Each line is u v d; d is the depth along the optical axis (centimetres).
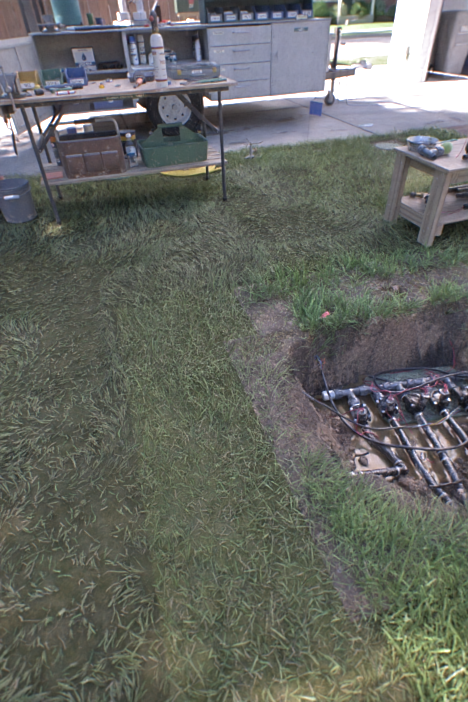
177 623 95.2
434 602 97.2
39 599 100.7
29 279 224.3
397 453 164.8
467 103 554.9
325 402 187.3
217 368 163.3
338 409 183.7
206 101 643.7
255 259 229.2
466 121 474.5
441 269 216.6
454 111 518.9
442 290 193.4
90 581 103.4
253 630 94.1
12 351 172.8
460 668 87.1
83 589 102.1
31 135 246.8
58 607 99.2
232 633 93.8
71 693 86.6
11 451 135.4
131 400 151.4
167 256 239.8
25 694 86.7
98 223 281.5
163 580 103.0
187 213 285.8
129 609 98.3
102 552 108.9
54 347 177.3
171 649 91.9
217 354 169.9
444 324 195.9
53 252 244.4
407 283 207.0
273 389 153.1
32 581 104.0
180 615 96.5
